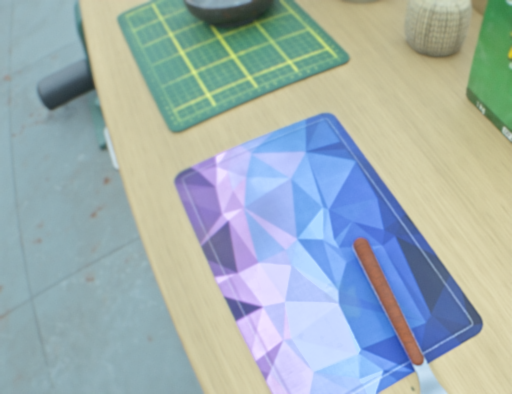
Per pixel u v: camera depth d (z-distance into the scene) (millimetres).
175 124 434
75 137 1377
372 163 452
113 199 1306
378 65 513
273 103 467
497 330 403
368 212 427
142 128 431
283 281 388
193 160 423
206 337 359
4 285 1130
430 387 367
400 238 422
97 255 1225
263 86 471
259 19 519
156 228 389
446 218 440
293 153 442
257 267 389
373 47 526
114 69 460
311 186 429
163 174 412
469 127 492
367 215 426
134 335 1158
